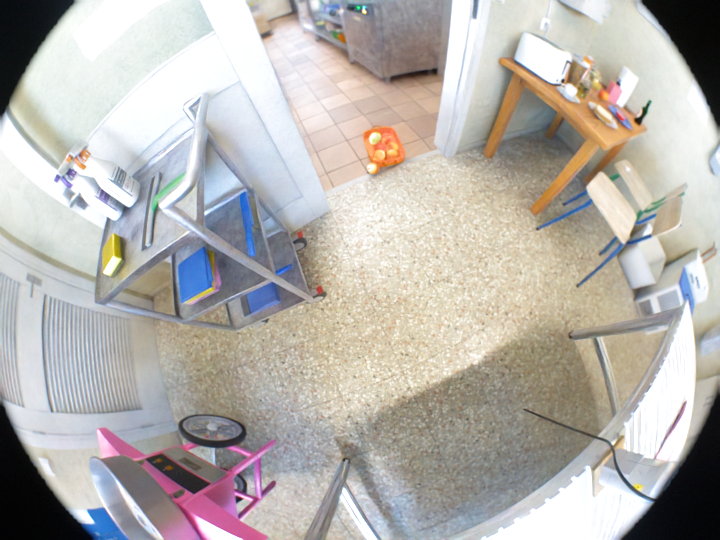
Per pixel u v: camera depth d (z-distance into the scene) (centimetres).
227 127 63.5
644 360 68.8
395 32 132.9
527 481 66.0
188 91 44.3
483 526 21.7
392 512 73.0
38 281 37.9
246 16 34.9
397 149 143.6
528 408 83.9
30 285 31.4
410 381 99.7
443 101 112.4
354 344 109.4
